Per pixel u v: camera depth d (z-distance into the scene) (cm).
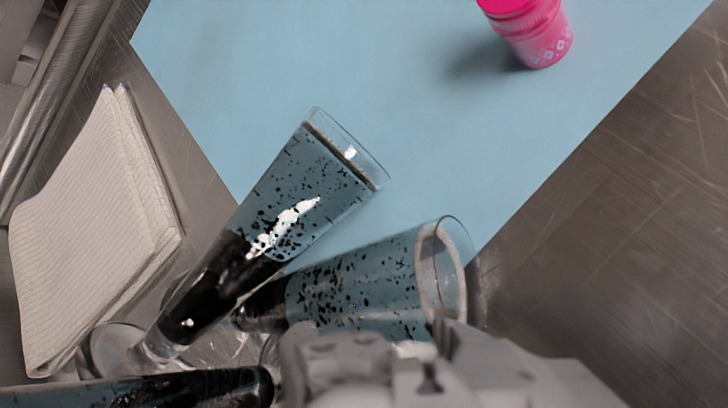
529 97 23.1
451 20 26.2
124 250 39.2
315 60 31.9
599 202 20.7
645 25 20.6
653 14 20.4
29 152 54.1
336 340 10.1
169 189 39.8
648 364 18.9
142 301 39.9
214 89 38.0
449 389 7.6
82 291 42.3
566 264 21.1
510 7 17.9
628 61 20.8
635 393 19.0
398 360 8.1
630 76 20.6
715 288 18.0
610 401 8.8
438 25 26.7
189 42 41.0
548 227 21.8
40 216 49.7
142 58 45.3
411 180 26.3
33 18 50.9
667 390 18.4
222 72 37.7
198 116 38.7
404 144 26.9
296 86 32.6
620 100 20.8
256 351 31.4
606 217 20.5
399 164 26.9
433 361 8.0
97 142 44.5
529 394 7.7
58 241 47.0
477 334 14.6
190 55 40.7
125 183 40.6
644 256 19.5
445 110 25.6
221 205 35.6
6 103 87.2
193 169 38.3
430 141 25.9
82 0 47.3
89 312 41.1
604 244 20.4
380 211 27.2
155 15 45.0
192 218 37.4
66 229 46.3
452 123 25.3
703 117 19.0
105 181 42.9
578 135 21.5
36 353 43.7
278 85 33.7
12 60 52.4
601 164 20.9
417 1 27.7
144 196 39.4
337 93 30.3
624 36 21.0
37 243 48.9
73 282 43.7
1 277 53.6
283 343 14.4
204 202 36.8
